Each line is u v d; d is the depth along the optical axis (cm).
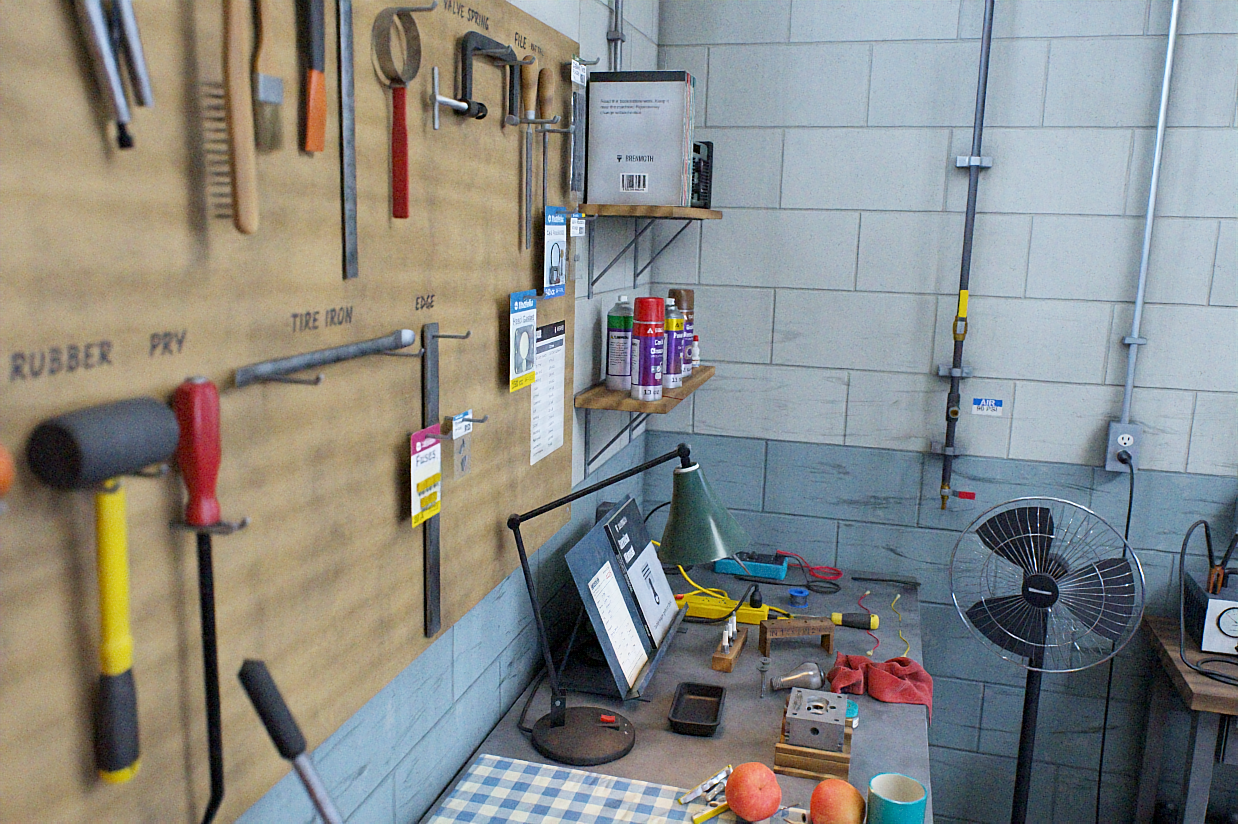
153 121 84.7
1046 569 244.8
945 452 253.7
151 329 86.3
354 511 122.4
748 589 225.8
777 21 251.6
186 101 88.4
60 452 72.7
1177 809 259.4
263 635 105.8
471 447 156.2
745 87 256.5
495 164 157.1
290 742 83.9
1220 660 225.8
